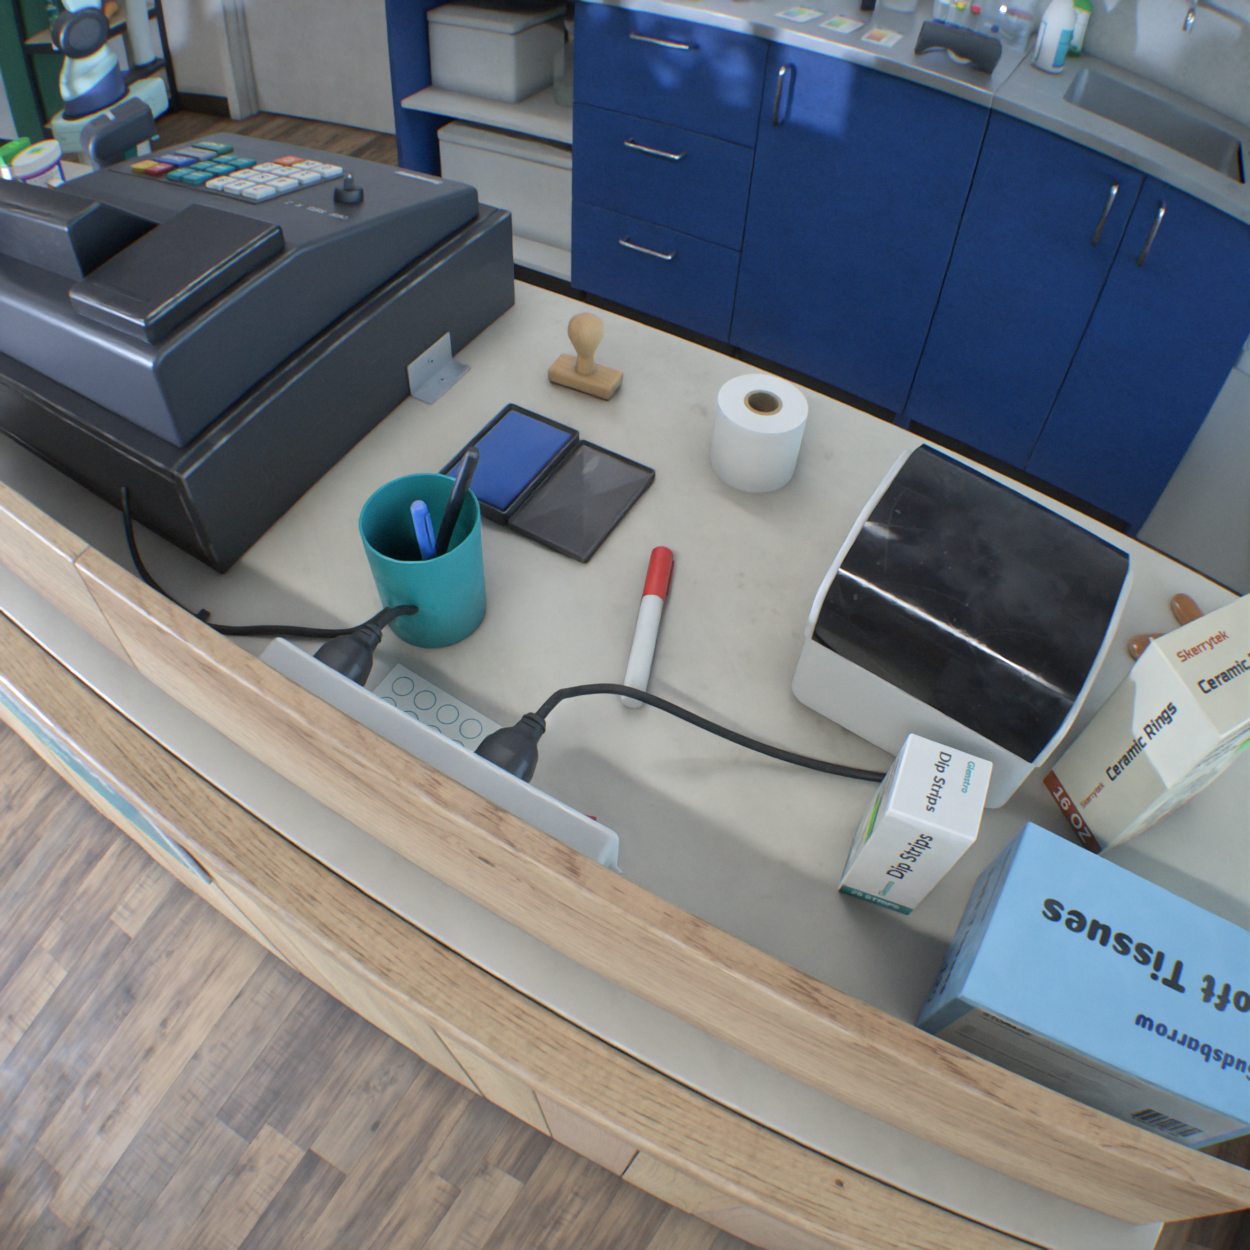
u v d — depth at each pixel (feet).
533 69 6.750
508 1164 4.048
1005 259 5.380
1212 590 2.418
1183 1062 1.399
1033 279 5.371
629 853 1.918
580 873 1.445
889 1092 1.441
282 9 8.938
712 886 1.884
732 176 5.969
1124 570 1.777
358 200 2.331
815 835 1.957
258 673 1.622
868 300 6.172
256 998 4.426
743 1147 1.578
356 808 1.797
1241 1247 3.538
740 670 2.188
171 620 1.678
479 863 1.607
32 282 2.017
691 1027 1.713
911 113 4.973
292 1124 4.063
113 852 4.812
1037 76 4.870
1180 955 1.522
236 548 2.277
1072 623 1.690
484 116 6.678
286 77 9.775
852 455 2.622
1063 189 4.809
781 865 1.915
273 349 2.152
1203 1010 1.456
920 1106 1.424
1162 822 1.990
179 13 9.262
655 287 7.051
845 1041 1.344
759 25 4.922
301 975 4.523
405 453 2.547
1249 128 5.107
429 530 1.852
